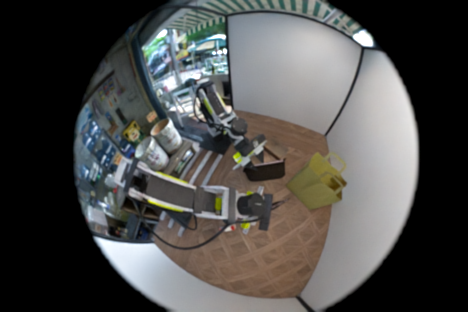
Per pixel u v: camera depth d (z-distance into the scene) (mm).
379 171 156
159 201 145
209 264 294
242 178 589
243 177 593
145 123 1614
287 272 253
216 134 643
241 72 654
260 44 412
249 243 382
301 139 767
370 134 237
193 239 374
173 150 1156
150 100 1326
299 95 647
